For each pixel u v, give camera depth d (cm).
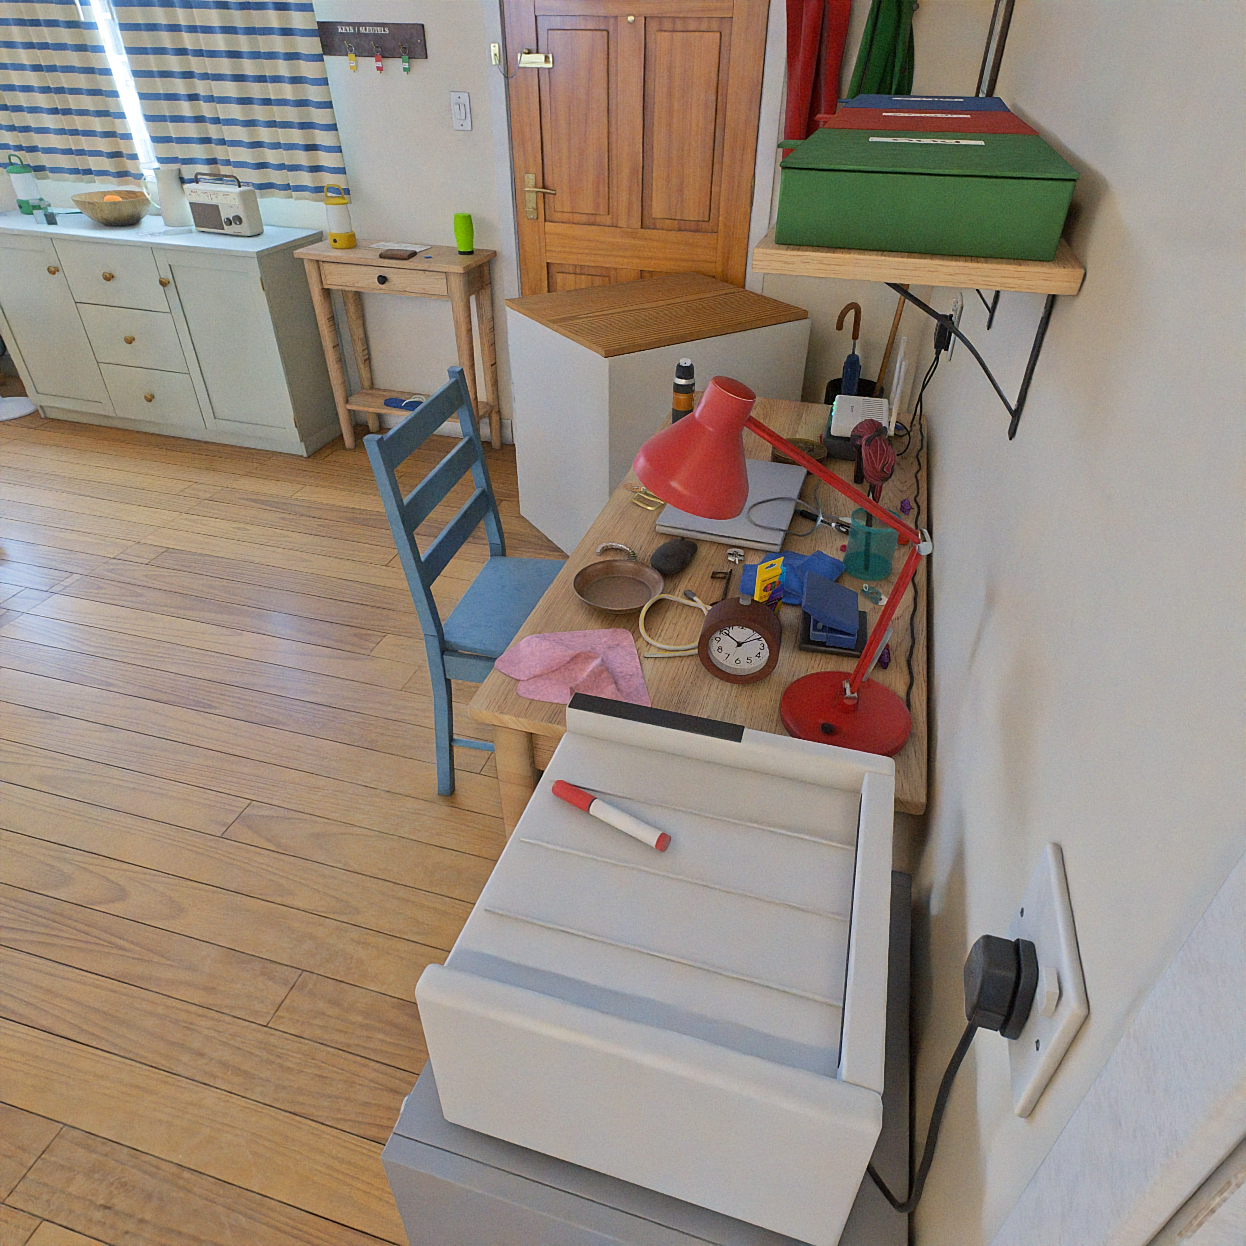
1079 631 56.8
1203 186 49.1
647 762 90.9
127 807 195.3
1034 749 62.6
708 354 247.7
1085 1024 44.3
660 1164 69.7
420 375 365.1
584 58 281.8
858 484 169.8
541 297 272.9
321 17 297.4
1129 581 49.1
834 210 77.3
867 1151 59.4
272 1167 134.4
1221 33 51.1
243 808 195.3
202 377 345.6
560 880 78.1
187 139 326.9
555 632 126.1
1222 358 42.0
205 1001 156.9
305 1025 153.2
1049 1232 40.9
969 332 154.6
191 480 335.8
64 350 358.8
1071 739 54.5
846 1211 65.2
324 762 207.8
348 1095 143.3
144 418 366.3
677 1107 63.6
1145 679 44.2
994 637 83.9
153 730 216.6
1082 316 71.9
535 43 283.0
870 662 105.5
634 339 237.4
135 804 196.1
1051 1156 42.2
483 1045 66.9
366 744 213.2
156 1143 137.2
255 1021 153.8
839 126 105.7
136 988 158.9
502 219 316.7
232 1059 148.2
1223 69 49.6
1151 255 56.3
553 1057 64.7
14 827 190.3
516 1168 75.1
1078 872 49.1
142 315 336.6
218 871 180.8
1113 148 72.1
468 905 174.3
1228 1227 30.8
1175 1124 30.9
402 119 308.4
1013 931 56.8
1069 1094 44.9
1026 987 50.2
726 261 303.8
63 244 328.6
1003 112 125.5
